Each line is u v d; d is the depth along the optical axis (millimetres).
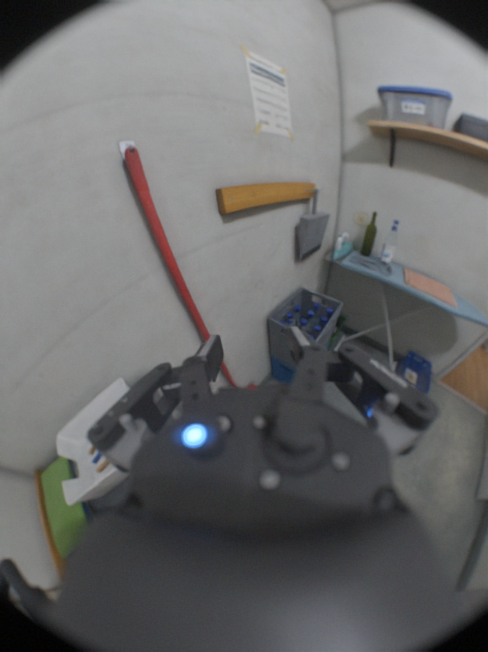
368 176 628
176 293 415
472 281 493
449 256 552
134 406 57
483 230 310
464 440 588
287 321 934
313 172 557
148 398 66
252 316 745
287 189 476
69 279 200
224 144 273
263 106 242
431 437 735
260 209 479
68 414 264
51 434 221
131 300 327
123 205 217
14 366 135
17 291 119
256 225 504
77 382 275
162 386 83
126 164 173
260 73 150
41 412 197
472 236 380
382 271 764
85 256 209
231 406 57
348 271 1170
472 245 404
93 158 123
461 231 421
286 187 467
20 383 149
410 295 894
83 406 300
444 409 827
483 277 422
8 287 102
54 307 192
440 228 513
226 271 511
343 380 83
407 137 313
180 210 310
